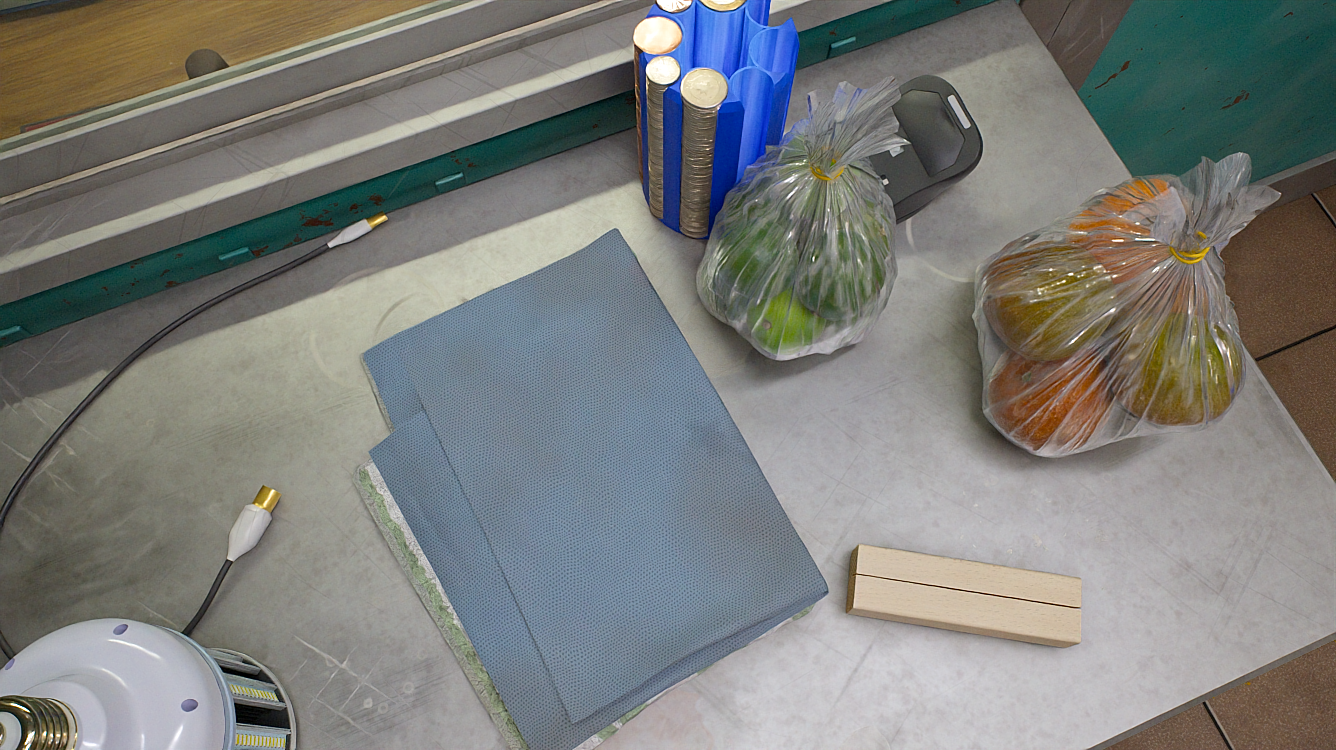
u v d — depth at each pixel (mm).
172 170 602
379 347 620
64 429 606
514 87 624
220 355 626
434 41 609
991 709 554
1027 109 692
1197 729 1377
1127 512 593
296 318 635
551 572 559
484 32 618
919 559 557
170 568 579
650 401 590
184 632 563
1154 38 965
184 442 606
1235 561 584
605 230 658
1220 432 611
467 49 634
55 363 623
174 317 634
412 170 663
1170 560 584
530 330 613
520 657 546
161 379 620
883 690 558
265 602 573
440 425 588
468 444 585
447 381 600
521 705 537
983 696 557
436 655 563
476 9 599
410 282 644
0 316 630
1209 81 1110
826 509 593
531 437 587
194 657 451
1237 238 1644
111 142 579
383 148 613
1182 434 610
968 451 606
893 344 630
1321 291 1611
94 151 580
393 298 640
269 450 604
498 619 554
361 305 638
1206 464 604
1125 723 552
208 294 640
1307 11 1049
